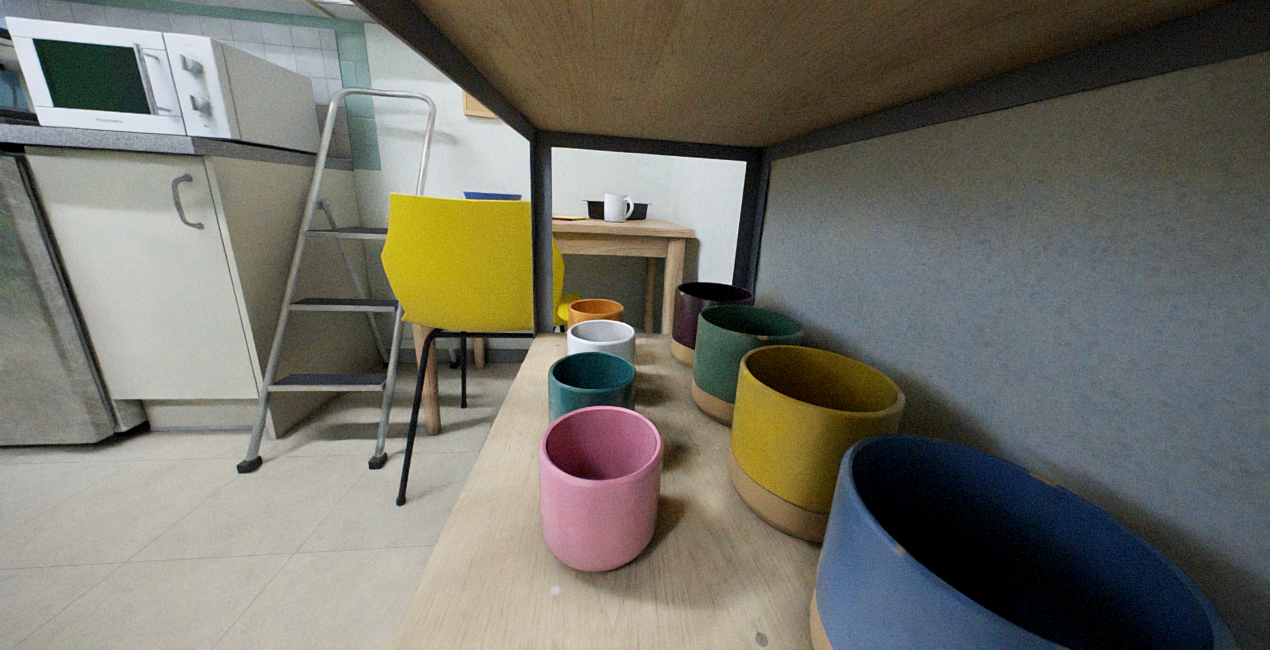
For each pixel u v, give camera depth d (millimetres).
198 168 964
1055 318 259
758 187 738
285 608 717
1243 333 183
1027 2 194
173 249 1006
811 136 549
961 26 222
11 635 651
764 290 716
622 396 382
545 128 640
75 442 1052
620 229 1102
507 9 233
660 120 525
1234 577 184
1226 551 187
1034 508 221
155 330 1054
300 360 1268
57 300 977
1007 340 289
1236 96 187
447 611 247
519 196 1424
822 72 308
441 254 835
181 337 1067
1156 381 212
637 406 508
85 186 945
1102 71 230
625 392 385
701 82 351
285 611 712
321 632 682
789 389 417
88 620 679
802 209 588
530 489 354
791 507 307
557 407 381
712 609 258
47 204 946
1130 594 180
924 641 157
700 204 1193
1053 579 213
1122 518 224
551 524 268
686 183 1397
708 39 259
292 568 792
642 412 494
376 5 194
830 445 283
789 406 291
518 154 1573
